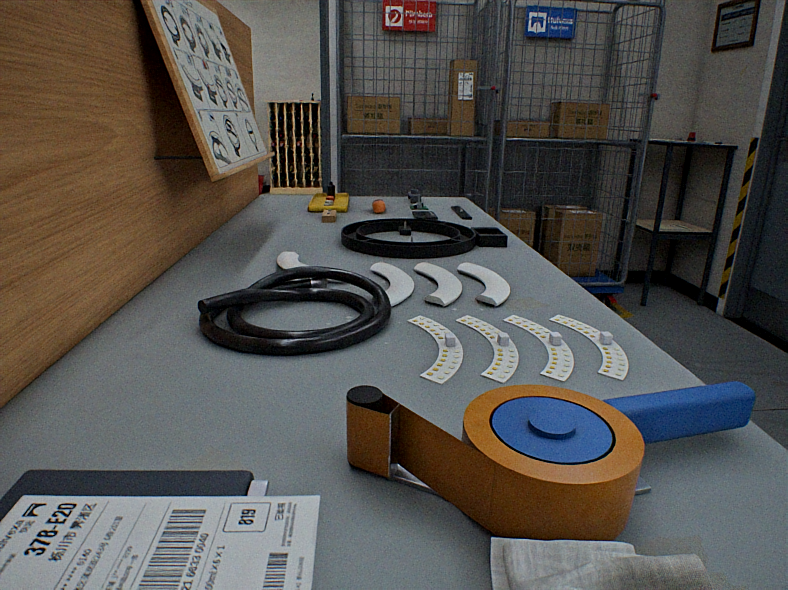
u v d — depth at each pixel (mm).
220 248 947
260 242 996
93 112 572
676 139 3105
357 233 988
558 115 2908
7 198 427
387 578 273
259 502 219
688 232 2975
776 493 336
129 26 658
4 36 415
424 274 806
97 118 582
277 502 220
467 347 557
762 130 2589
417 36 2915
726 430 409
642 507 326
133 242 685
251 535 202
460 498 313
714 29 2922
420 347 555
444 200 1541
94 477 232
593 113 2888
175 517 209
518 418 326
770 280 2685
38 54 464
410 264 865
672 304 3117
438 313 652
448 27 2945
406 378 489
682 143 2768
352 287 744
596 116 2894
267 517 211
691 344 2550
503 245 993
